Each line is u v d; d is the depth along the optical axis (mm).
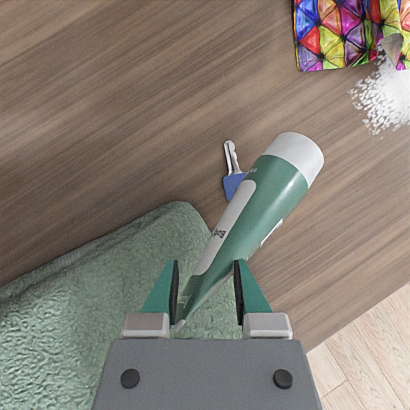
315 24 279
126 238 242
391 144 295
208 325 244
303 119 285
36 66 260
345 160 292
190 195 280
